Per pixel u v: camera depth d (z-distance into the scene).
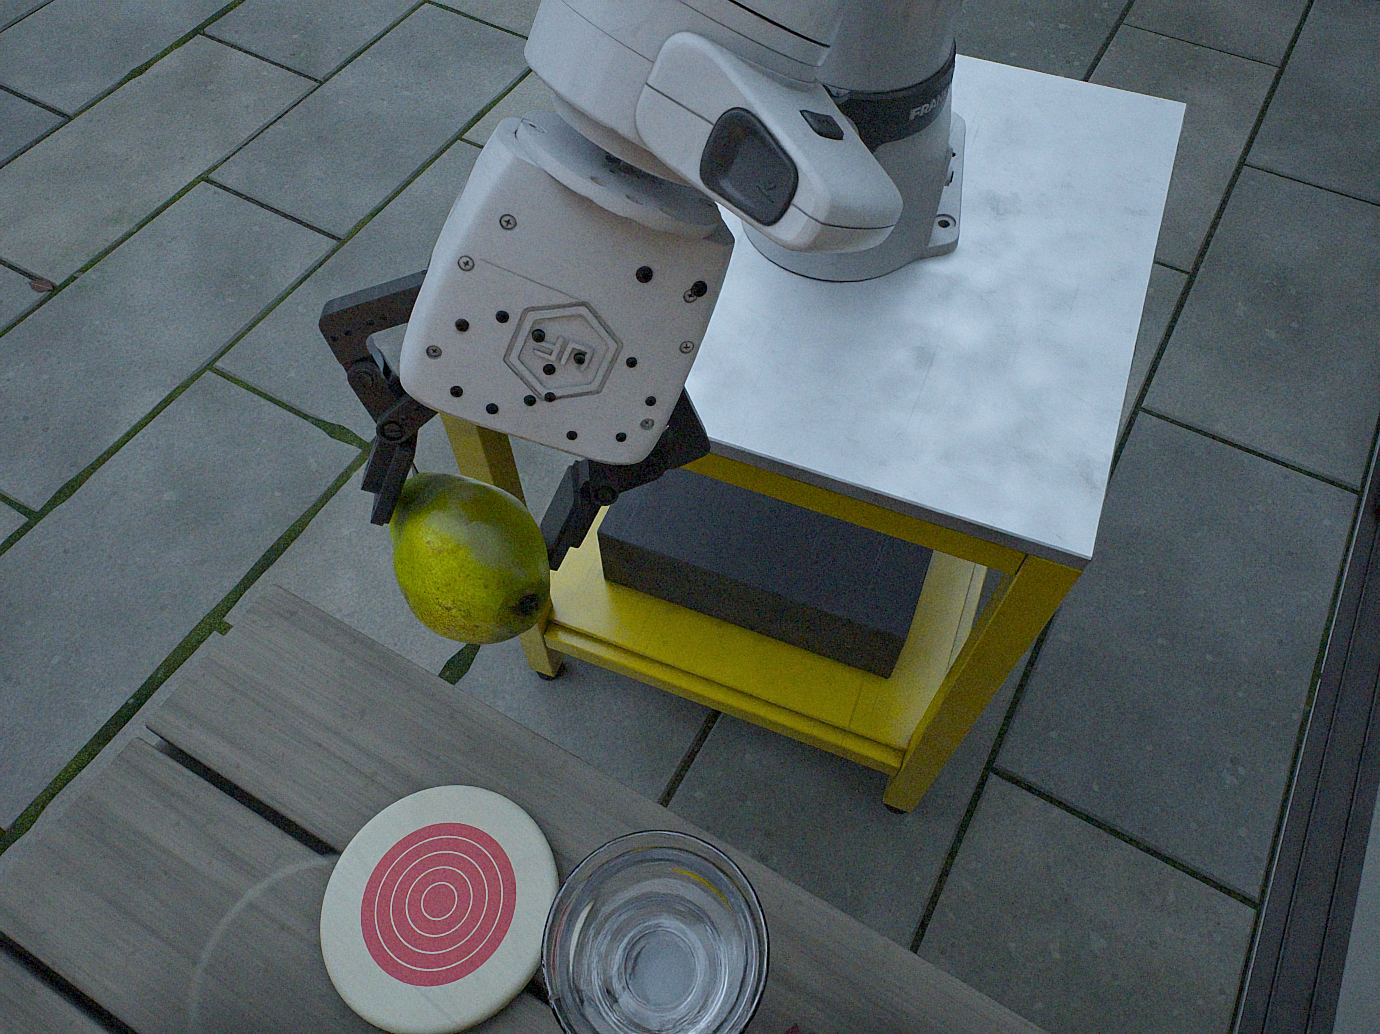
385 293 0.347
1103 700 1.153
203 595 1.221
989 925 1.020
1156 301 1.494
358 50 1.826
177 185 1.624
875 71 0.581
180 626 1.198
